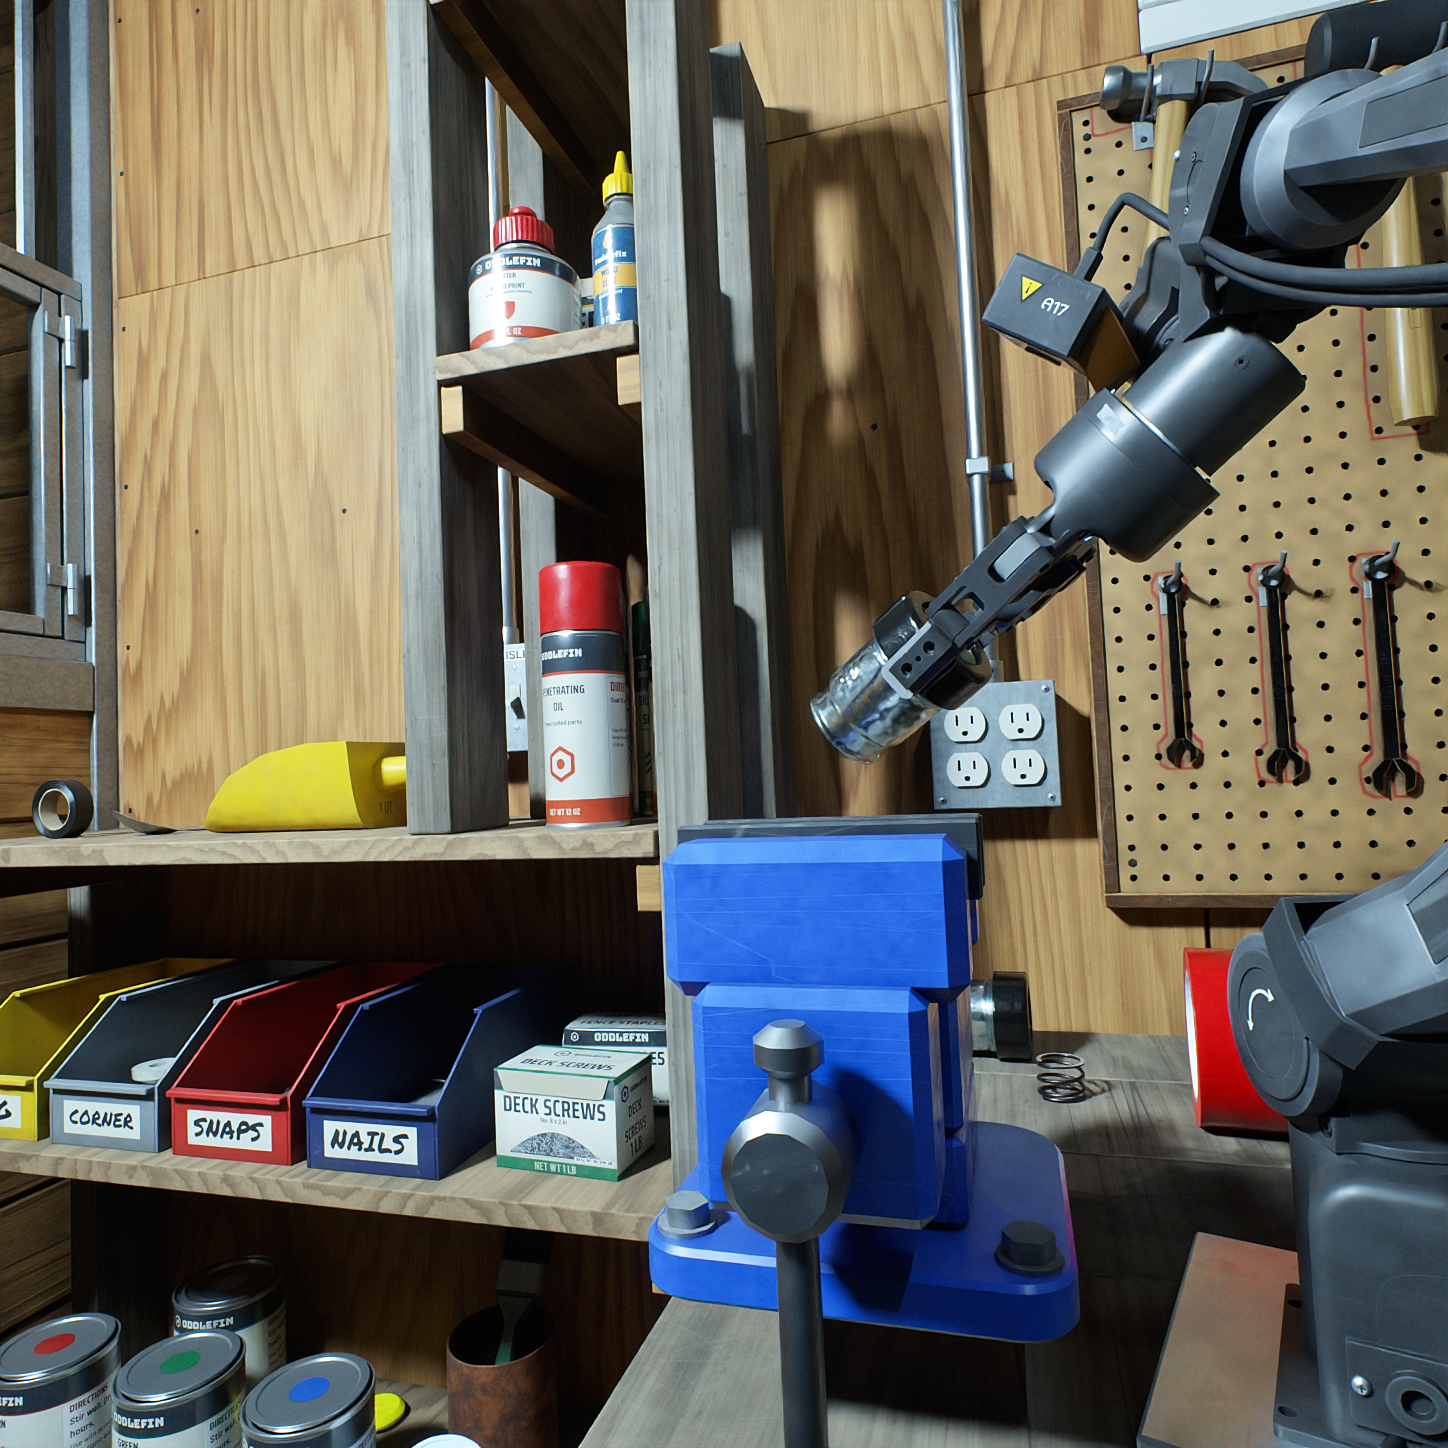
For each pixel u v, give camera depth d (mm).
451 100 754
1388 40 712
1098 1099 651
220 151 1137
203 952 1106
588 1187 684
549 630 705
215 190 1138
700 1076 288
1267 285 303
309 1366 835
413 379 718
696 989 301
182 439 1140
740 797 715
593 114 914
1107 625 808
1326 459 764
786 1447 251
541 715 887
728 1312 416
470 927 1005
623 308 697
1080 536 437
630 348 667
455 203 751
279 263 1106
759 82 941
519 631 999
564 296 727
